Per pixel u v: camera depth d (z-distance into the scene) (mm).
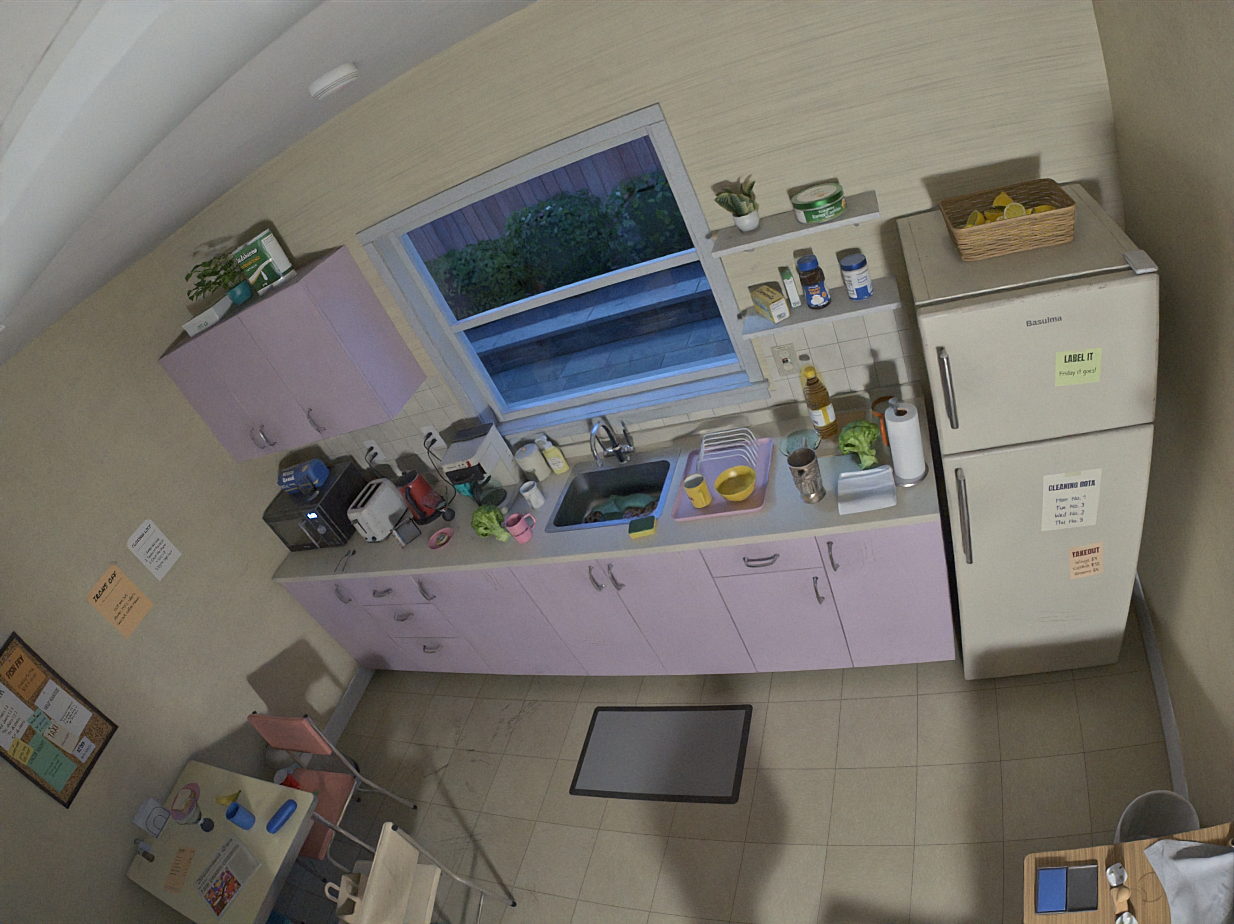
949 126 1729
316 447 3467
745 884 2113
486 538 2773
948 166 1808
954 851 1890
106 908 2067
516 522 2669
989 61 1566
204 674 2863
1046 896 1115
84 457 2481
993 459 1672
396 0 841
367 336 2627
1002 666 2211
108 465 2586
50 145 341
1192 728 1550
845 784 2259
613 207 5938
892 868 1942
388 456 3350
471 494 3031
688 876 2219
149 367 2827
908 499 1993
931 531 1980
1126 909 993
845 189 1954
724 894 2112
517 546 2642
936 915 1752
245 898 1930
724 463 2509
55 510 2325
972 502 1783
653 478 2762
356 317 2583
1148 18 1047
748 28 1709
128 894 2190
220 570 3055
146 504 2741
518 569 2649
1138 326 1312
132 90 327
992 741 2123
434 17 1183
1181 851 1021
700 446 2662
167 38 294
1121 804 1713
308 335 2503
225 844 2161
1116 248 1353
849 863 2021
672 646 2730
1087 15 1372
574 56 1886
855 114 1792
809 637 2470
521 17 1833
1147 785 1707
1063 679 2159
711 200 2099
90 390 2535
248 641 3127
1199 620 1526
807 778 2343
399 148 2229
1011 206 1523
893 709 2408
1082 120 1575
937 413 1636
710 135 1957
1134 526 1666
